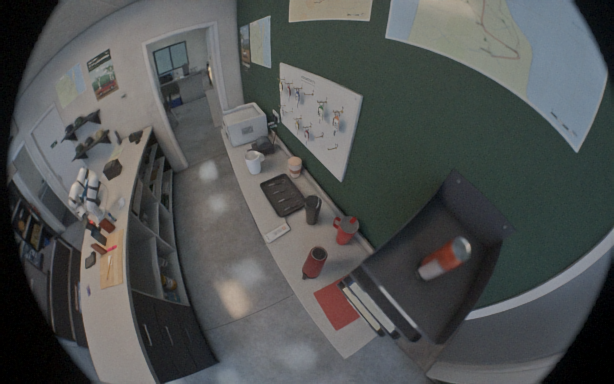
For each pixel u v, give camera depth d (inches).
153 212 52.37
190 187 85.23
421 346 35.88
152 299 23.98
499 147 9.97
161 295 30.08
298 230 37.63
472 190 13.58
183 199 78.76
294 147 51.08
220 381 22.87
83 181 17.61
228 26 60.19
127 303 14.68
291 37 30.94
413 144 18.90
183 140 117.69
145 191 49.89
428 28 11.00
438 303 9.62
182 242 61.83
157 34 40.73
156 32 39.69
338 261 32.93
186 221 69.92
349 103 24.81
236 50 71.70
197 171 94.65
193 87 168.33
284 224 37.67
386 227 28.31
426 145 17.37
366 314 18.12
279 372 30.97
